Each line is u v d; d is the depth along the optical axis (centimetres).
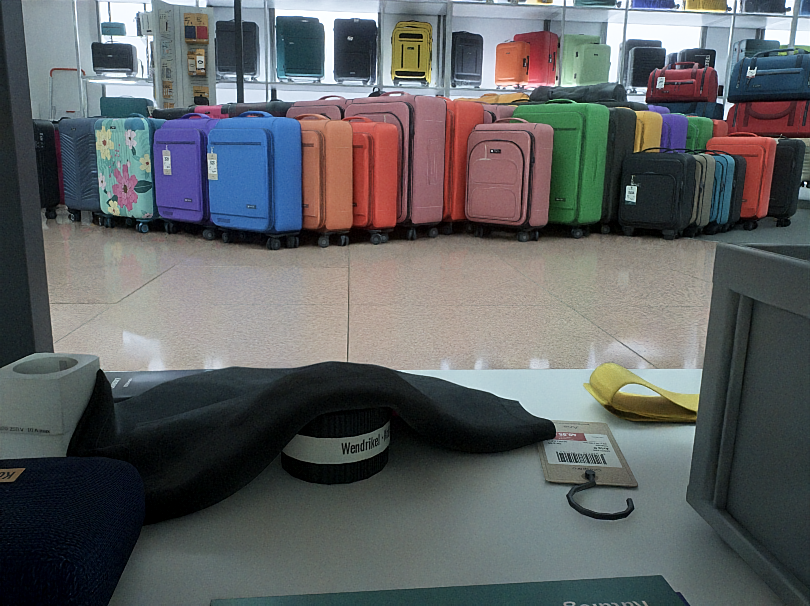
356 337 147.8
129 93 799.5
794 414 32.5
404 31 751.4
